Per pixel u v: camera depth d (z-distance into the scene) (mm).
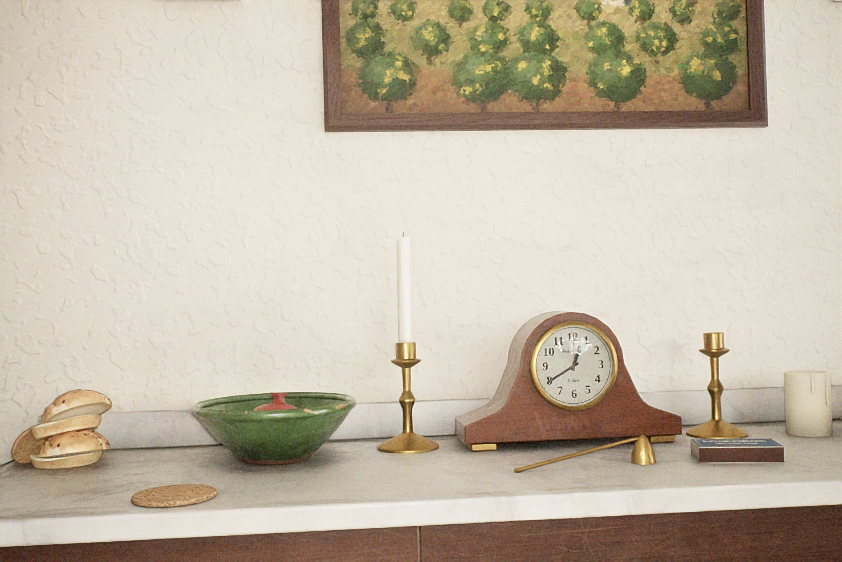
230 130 1490
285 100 1500
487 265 1524
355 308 1502
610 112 1539
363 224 1506
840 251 1582
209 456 1354
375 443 1433
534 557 1055
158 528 994
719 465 1178
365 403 1481
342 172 1506
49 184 1461
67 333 1458
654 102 1552
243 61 1495
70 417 1273
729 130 1569
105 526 989
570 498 1037
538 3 1537
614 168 1549
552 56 1537
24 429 1448
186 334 1475
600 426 1349
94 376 1460
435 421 1488
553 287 1533
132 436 1443
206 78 1489
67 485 1164
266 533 1007
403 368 1378
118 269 1468
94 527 988
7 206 1454
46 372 1453
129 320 1467
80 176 1466
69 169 1465
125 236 1470
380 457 1306
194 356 1475
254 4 1499
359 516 1015
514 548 1053
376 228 1508
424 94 1516
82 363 1459
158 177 1478
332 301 1498
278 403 1307
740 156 1570
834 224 1582
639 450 1202
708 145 1565
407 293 1377
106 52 1475
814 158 1582
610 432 1350
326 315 1497
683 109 1557
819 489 1065
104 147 1471
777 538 1082
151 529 993
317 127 1504
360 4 1509
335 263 1500
